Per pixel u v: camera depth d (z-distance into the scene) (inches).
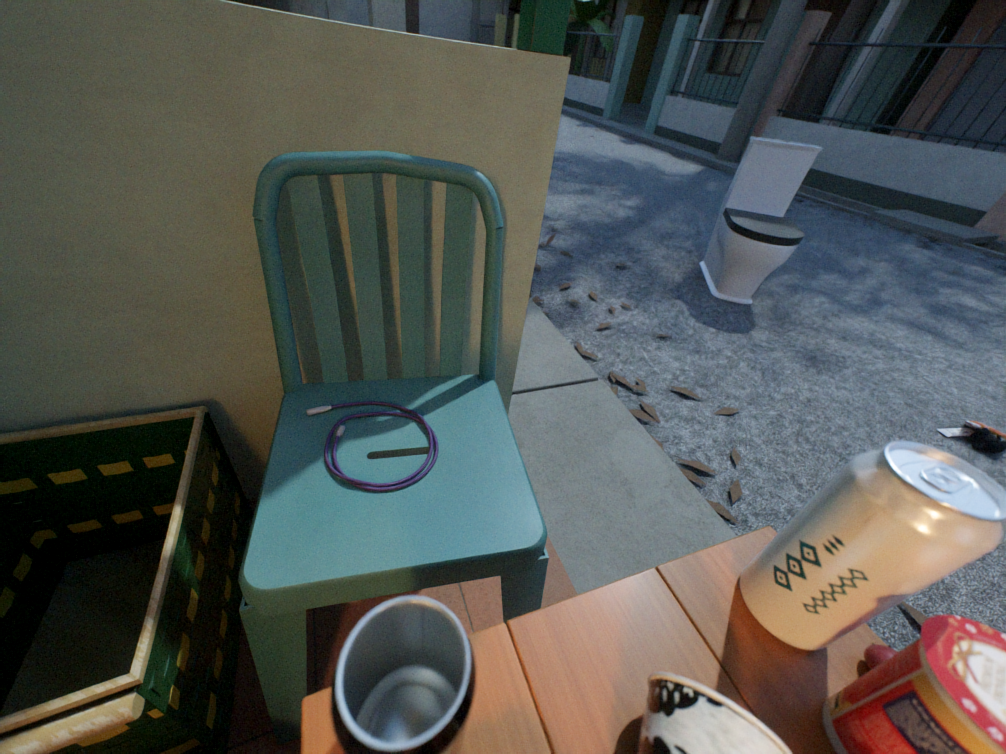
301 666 23.42
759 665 12.31
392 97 25.38
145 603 33.48
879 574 10.07
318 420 27.35
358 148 26.38
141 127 22.56
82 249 24.89
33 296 25.55
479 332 38.84
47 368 28.19
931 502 9.05
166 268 26.84
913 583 9.92
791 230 92.84
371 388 30.33
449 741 7.11
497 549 21.74
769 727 11.22
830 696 11.97
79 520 33.27
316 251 26.13
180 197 24.86
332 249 29.61
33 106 21.01
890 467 9.61
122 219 24.62
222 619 29.11
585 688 11.35
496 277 28.54
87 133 22.09
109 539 35.41
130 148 22.91
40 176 22.52
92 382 29.65
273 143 24.76
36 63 20.26
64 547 34.42
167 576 22.00
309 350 33.86
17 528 31.15
